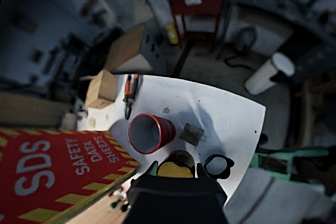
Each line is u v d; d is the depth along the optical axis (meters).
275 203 0.602
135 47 0.477
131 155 0.237
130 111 0.244
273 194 0.656
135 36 0.514
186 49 1.231
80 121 0.387
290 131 0.708
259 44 0.758
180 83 0.218
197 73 1.142
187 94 0.211
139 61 0.549
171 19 0.890
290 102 0.728
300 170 0.119
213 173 0.178
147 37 0.550
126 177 0.187
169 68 1.263
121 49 0.537
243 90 0.964
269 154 0.243
